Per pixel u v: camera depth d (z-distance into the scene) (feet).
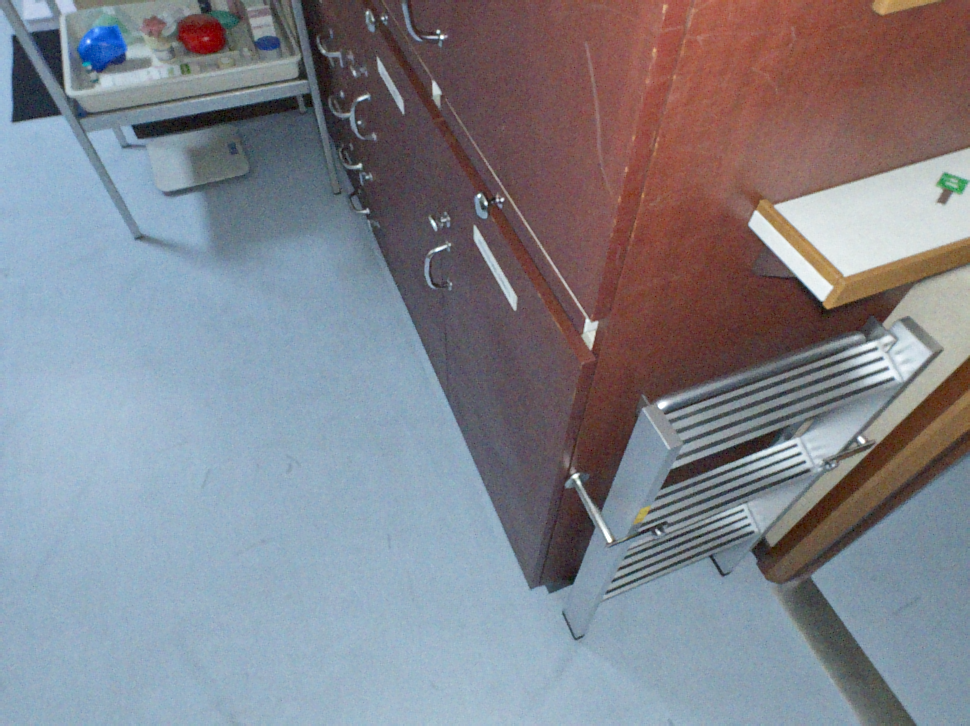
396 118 3.909
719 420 2.554
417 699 4.171
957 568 4.750
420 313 5.175
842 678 4.287
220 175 7.167
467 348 3.944
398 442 5.284
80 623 4.429
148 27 6.017
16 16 4.934
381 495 5.003
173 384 5.594
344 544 4.767
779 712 4.170
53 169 7.284
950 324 2.821
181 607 4.493
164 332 5.935
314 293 6.253
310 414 5.433
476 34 2.314
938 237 1.895
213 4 6.577
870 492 3.493
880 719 4.155
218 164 7.281
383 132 4.408
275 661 4.294
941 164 2.099
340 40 4.906
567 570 4.277
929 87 1.837
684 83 1.483
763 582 4.654
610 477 3.255
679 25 1.366
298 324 6.017
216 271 6.405
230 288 6.273
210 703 4.148
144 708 4.132
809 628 4.466
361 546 4.760
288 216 6.907
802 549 4.172
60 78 8.325
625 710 4.154
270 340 5.899
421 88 3.326
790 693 4.235
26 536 4.784
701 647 4.386
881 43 1.632
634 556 3.887
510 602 4.537
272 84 6.110
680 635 4.429
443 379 5.077
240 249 6.596
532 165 2.183
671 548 3.929
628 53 1.484
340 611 4.485
